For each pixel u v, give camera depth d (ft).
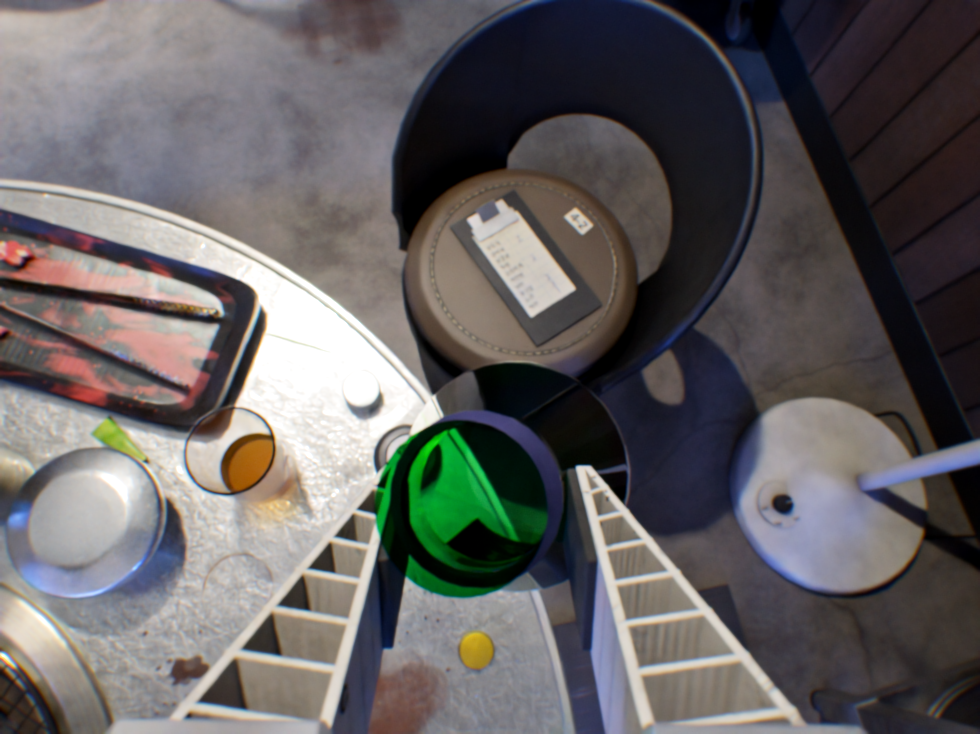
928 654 4.135
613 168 4.979
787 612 4.152
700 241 2.813
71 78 4.897
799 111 5.105
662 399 4.492
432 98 2.828
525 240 3.178
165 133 4.819
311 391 2.014
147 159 4.751
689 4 5.469
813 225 4.952
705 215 2.785
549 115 3.136
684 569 4.185
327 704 0.290
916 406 4.597
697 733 0.262
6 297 2.013
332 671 0.307
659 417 4.455
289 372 2.026
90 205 2.139
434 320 3.061
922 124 4.070
